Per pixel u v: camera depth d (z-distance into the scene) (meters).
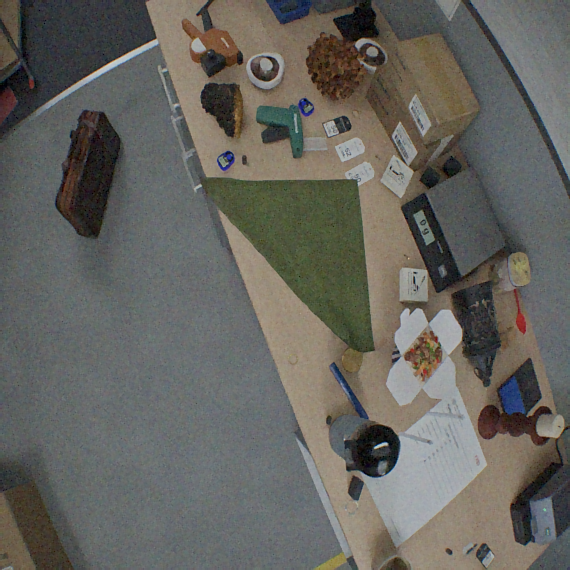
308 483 1.659
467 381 0.883
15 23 1.782
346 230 0.929
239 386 1.721
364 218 0.940
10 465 1.540
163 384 1.697
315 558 1.590
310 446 0.834
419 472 0.835
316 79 0.951
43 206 1.806
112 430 1.637
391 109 0.917
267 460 1.668
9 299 1.701
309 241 0.917
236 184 0.921
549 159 0.692
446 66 0.807
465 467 0.842
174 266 1.799
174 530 1.572
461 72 0.808
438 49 0.815
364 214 0.942
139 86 1.967
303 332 0.880
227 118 0.899
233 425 1.687
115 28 2.043
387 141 0.985
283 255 0.906
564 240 0.721
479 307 0.814
